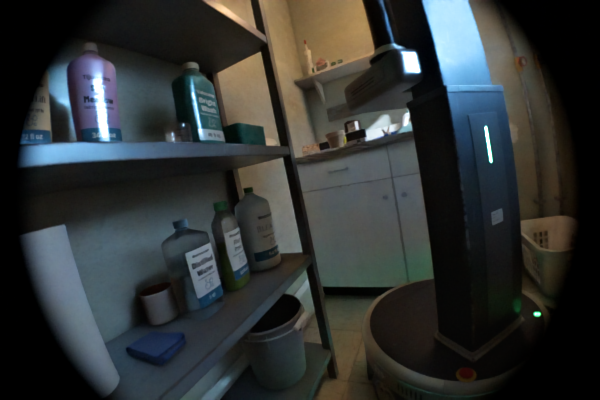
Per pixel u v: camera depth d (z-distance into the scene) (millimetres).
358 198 1307
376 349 672
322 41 1751
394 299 902
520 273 585
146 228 631
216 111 660
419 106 561
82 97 385
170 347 418
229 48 762
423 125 564
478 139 513
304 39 1804
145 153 366
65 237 329
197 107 596
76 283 328
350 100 696
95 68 400
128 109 623
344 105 1746
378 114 1681
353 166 1291
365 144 1226
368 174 1265
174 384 342
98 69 405
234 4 1146
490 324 549
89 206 510
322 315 864
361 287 1466
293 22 1815
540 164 1309
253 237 764
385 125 1674
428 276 1217
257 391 736
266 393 722
